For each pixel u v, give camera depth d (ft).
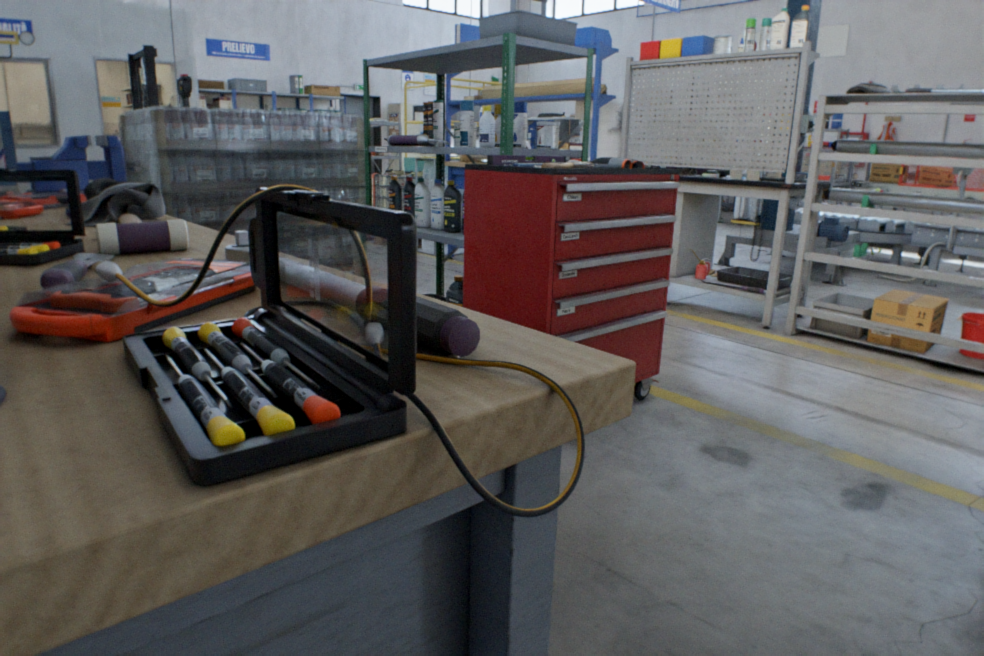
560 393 1.168
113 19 23.179
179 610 0.915
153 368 1.119
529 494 1.367
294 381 1.038
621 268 7.509
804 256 11.610
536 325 6.956
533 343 1.455
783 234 11.946
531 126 49.092
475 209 7.393
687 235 13.954
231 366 1.174
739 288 12.935
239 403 1.054
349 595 1.294
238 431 0.862
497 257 7.248
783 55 11.204
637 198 7.406
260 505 0.829
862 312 11.262
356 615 1.320
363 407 0.982
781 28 11.456
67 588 0.685
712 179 12.711
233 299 1.804
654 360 8.473
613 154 15.431
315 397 0.972
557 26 8.341
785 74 11.288
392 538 1.166
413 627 1.445
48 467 0.840
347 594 1.290
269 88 38.709
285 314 1.358
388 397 0.970
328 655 1.293
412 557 1.390
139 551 0.733
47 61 22.113
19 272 2.134
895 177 26.237
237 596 0.975
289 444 0.860
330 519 0.910
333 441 0.902
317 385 1.062
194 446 0.833
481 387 1.180
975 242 16.483
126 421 0.993
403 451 0.973
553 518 1.447
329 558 1.080
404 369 0.946
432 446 1.011
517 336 1.507
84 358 1.280
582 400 1.250
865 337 11.537
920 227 17.457
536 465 1.359
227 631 1.120
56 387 1.122
